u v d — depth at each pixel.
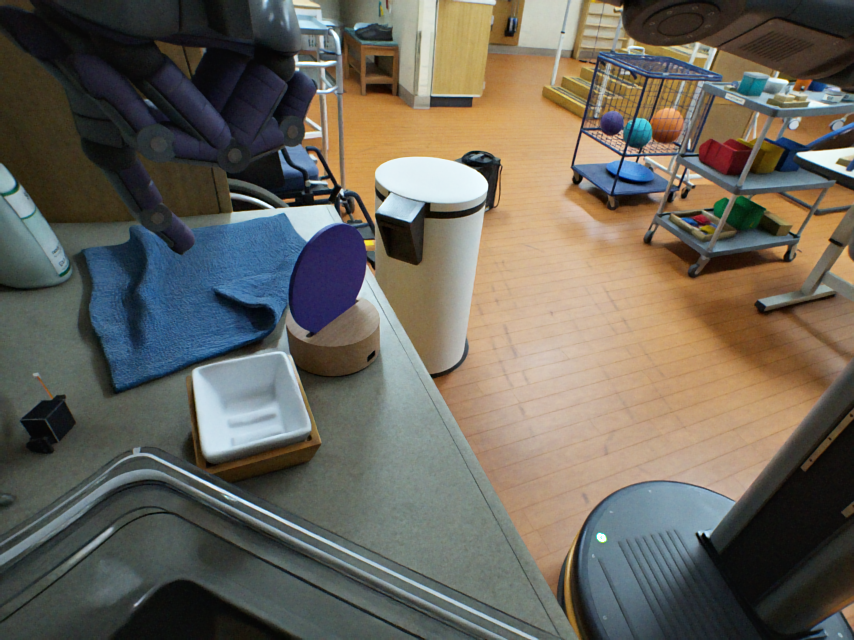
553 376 1.967
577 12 7.078
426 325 1.702
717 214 3.027
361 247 0.549
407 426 0.512
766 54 0.544
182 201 0.757
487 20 4.224
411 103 4.444
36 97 0.635
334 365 0.538
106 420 0.470
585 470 1.638
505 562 0.417
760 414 1.958
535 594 0.400
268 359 0.495
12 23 0.260
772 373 2.171
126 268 0.644
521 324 2.201
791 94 2.304
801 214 3.719
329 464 0.466
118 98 0.247
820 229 3.539
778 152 2.636
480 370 1.937
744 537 1.070
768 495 1.002
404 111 4.317
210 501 0.310
